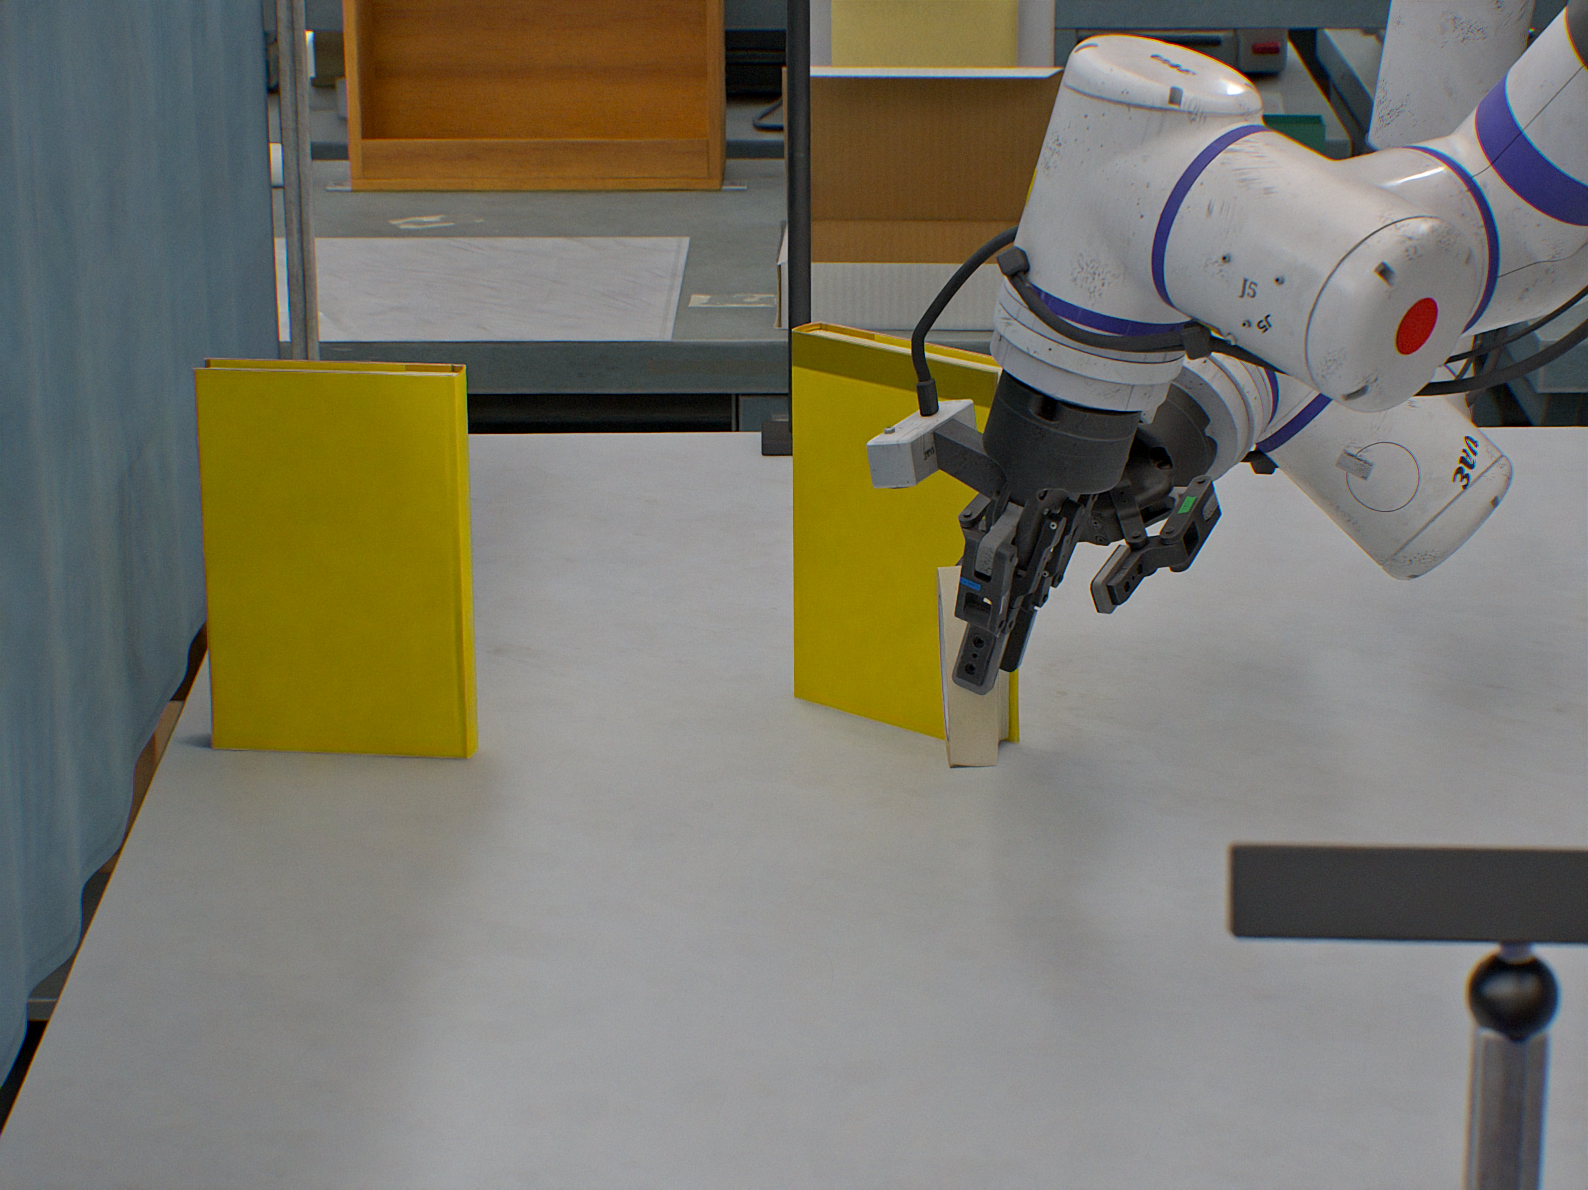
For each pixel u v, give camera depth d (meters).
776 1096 1.872
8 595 1.932
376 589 2.296
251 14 2.807
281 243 3.536
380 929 2.073
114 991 1.996
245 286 2.805
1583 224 1.896
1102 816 2.227
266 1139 1.829
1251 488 2.865
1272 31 4.297
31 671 1.965
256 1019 1.961
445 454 2.265
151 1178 1.790
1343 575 2.661
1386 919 1.129
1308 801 2.248
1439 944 2.045
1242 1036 1.935
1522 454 2.950
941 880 2.135
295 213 2.951
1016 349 1.954
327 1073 1.899
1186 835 2.197
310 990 1.996
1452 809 2.234
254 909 2.100
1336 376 1.821
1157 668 2.476
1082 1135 1.829
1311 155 1.868
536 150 3.740
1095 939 2.054
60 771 2.012
